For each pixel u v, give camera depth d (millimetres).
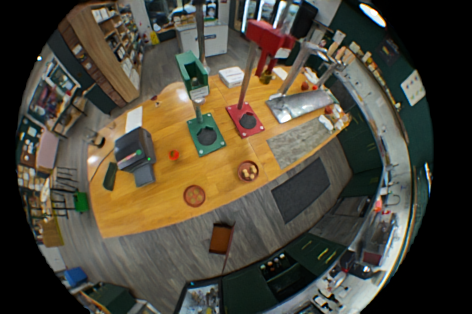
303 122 730
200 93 294
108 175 517
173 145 634
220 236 1284
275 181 1535
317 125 731
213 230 1306
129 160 460
